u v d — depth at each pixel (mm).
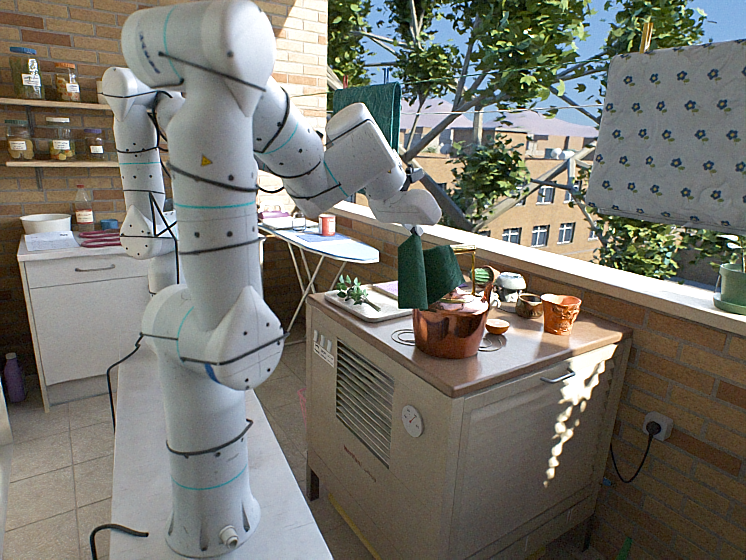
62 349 2432
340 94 2001
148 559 758
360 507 1568
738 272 1295
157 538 798
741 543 1351
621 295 1538
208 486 747
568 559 1713
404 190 1108
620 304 1562
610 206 1073
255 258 648
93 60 2605
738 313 1315
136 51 590
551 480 1495
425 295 1168
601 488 1706
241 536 793
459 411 1131
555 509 1541
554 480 1501
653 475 1544
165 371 709
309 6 3169
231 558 766
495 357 1270
